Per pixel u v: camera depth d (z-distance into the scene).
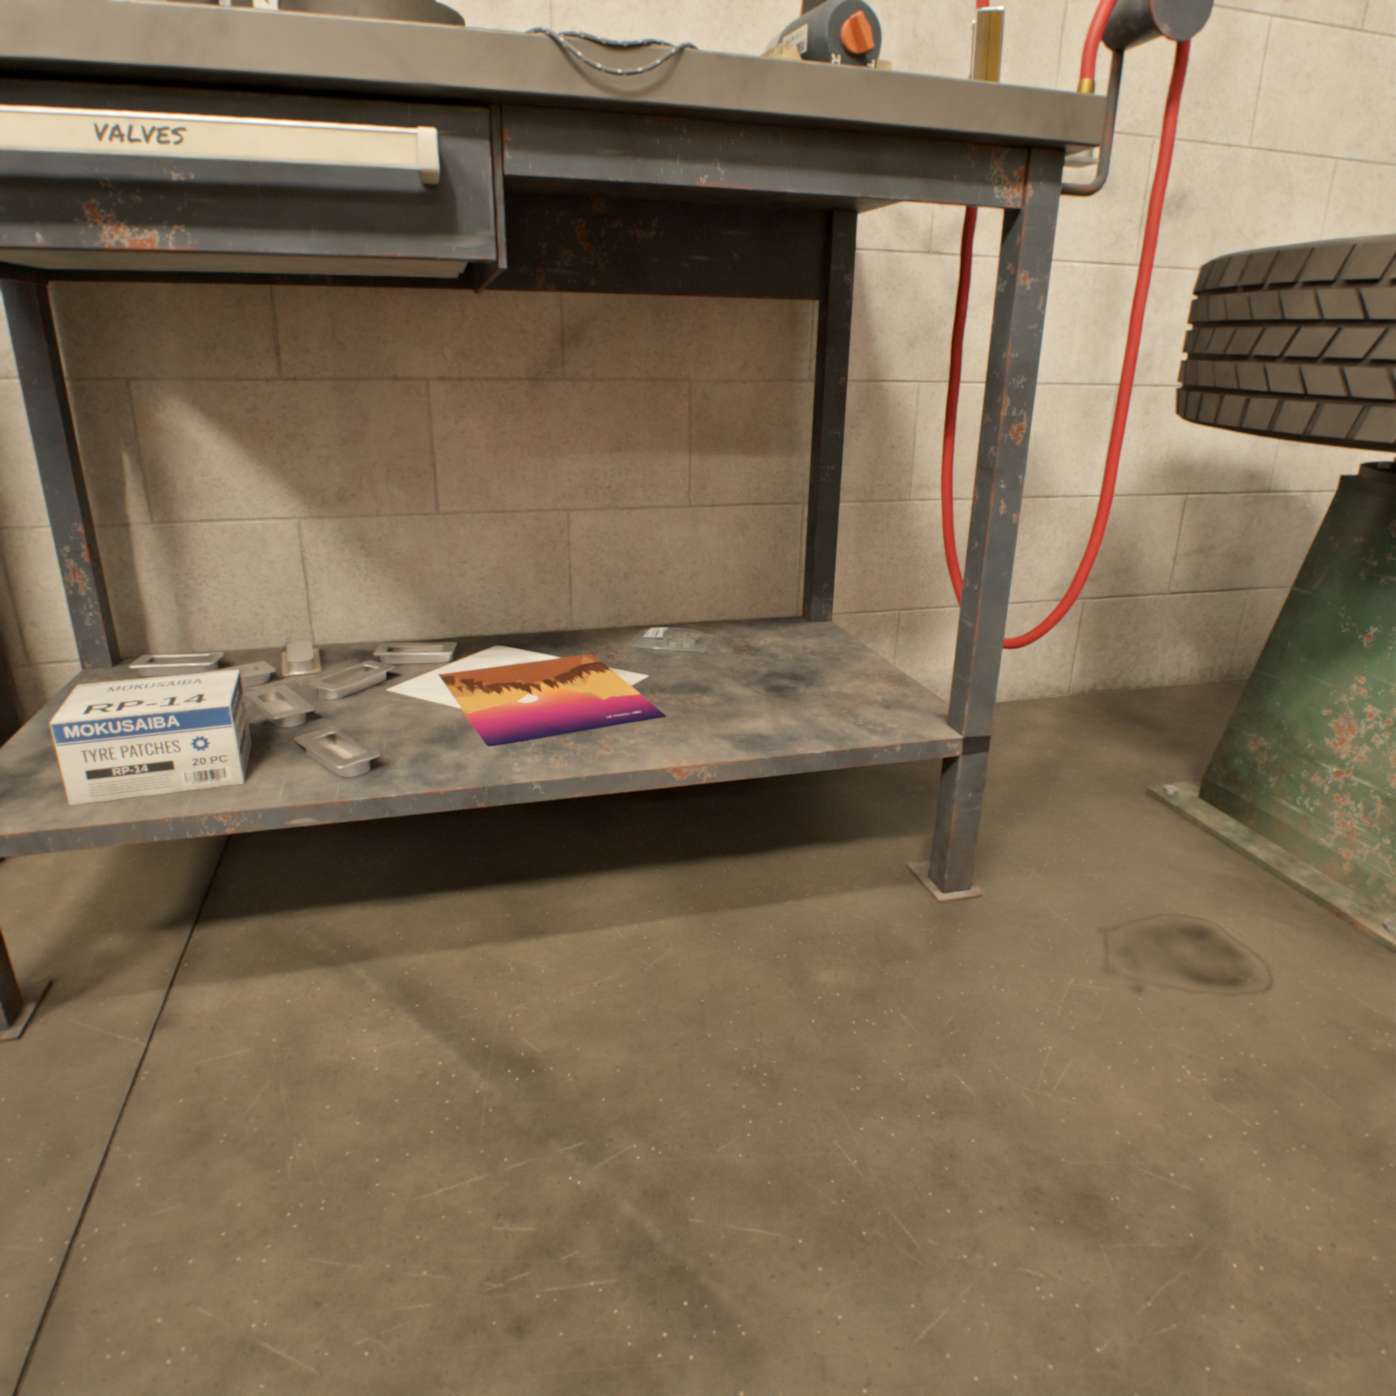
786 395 1.544
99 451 1.302
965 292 1.168
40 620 1.354
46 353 1.155
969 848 1.187
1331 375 0.968
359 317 1.335
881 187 0.886
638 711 1.180
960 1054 0.934
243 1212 0.746
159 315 1.267
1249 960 1.085
